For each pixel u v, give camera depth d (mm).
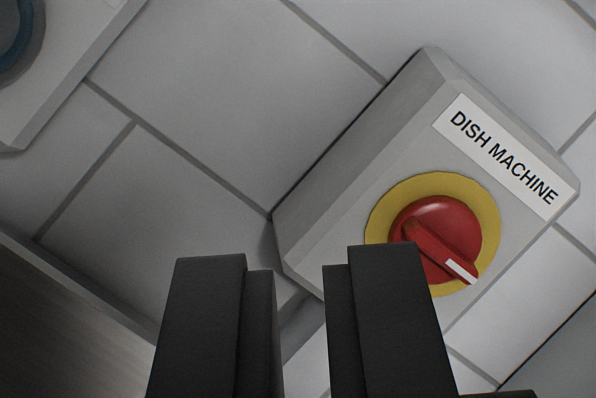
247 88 655
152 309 702
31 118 555
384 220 614
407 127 602
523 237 631
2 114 553
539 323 740
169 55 642
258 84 654
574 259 724
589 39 668
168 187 672
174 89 650
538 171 616
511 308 732
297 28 644
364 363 71
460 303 642
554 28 663
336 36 649
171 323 79
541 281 727
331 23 646
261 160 673
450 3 649
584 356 702
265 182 678
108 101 648
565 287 731
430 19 652
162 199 675
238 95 656
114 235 680
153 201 674
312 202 638
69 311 669
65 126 650
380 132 622
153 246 686
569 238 718
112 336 678
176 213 679
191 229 684
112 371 688
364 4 644
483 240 626
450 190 612
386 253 88
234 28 640
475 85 621
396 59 659
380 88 664
